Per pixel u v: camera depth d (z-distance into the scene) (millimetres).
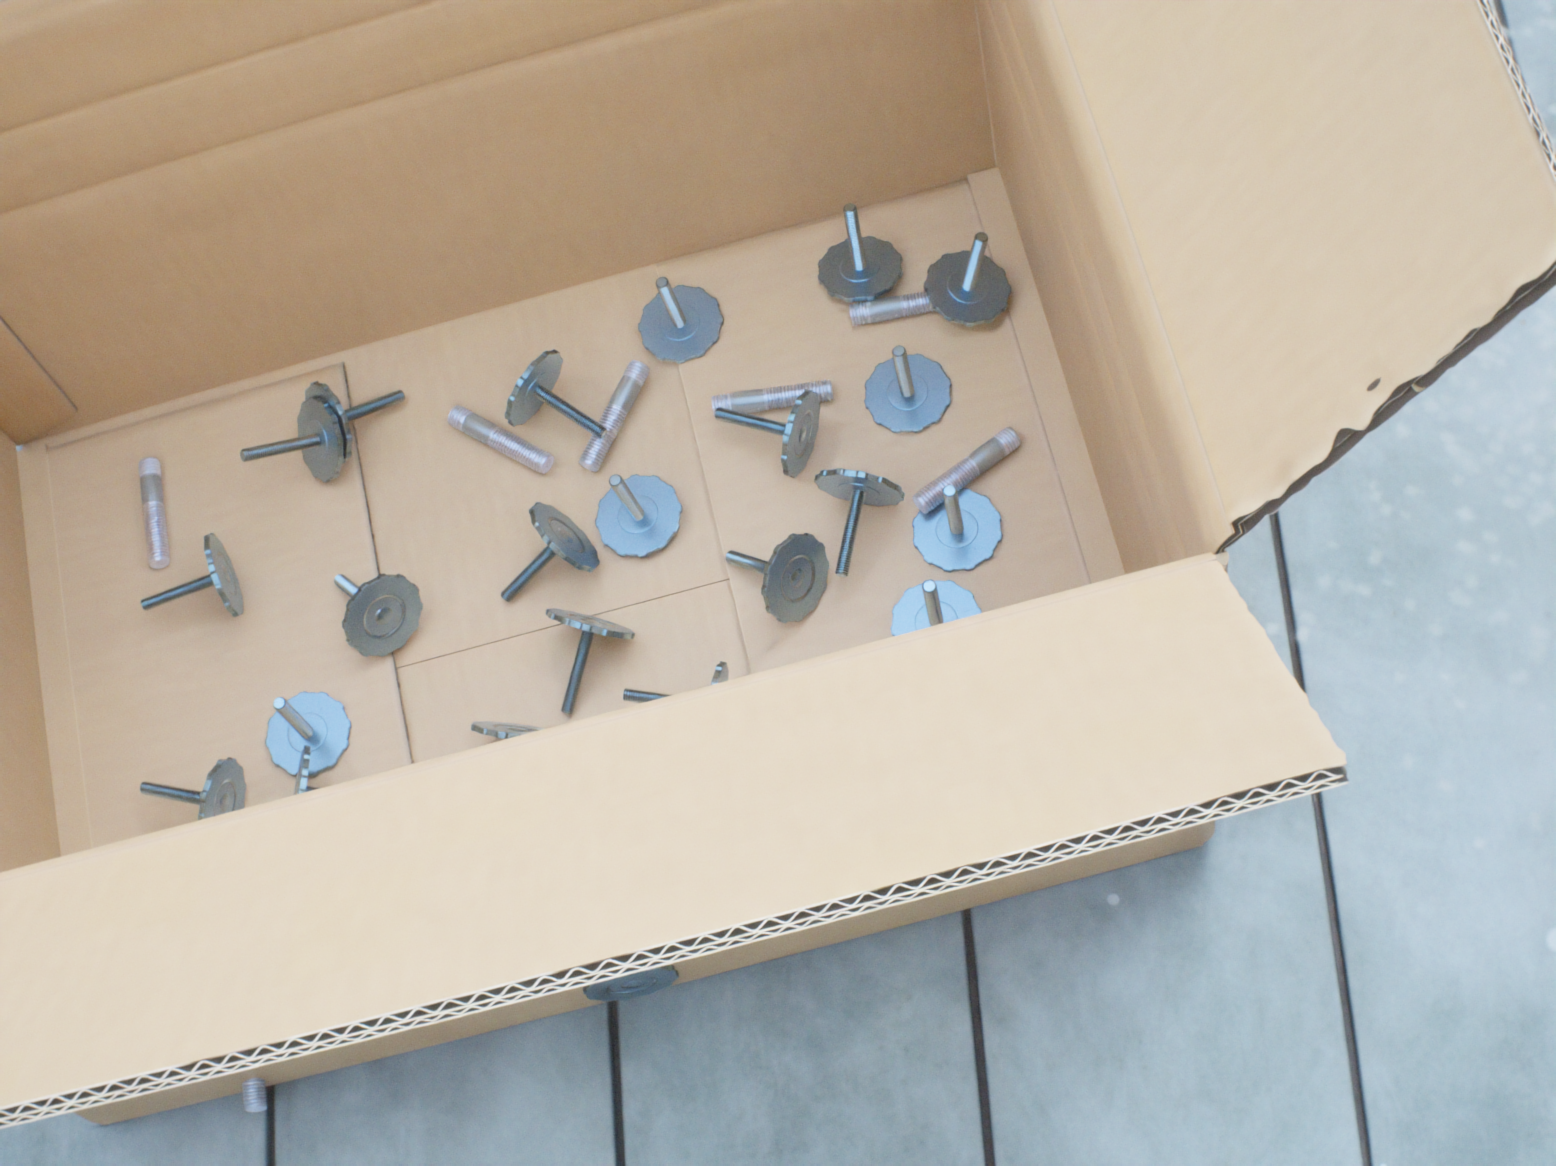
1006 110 1030
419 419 1141
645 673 1080
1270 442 745
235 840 746
